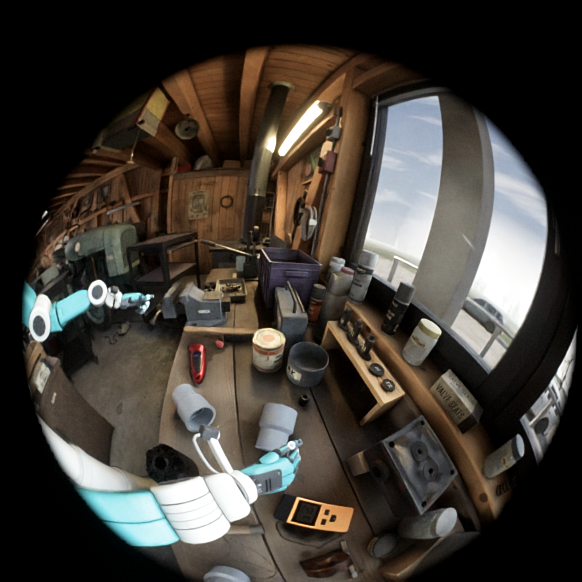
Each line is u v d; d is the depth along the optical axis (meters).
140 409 0.841
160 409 0.925
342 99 0.307
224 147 2.044
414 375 0.344
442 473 0.139
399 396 0.312
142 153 1.102
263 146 0.938
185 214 2.351
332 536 0.133
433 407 0.276
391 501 0.149
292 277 0.687
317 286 0.623
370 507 0.184
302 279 0.703
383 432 0.345
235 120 1.100
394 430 0.347
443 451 0.177
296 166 1.431
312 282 0.732
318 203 0.895
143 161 1.308
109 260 1.156
